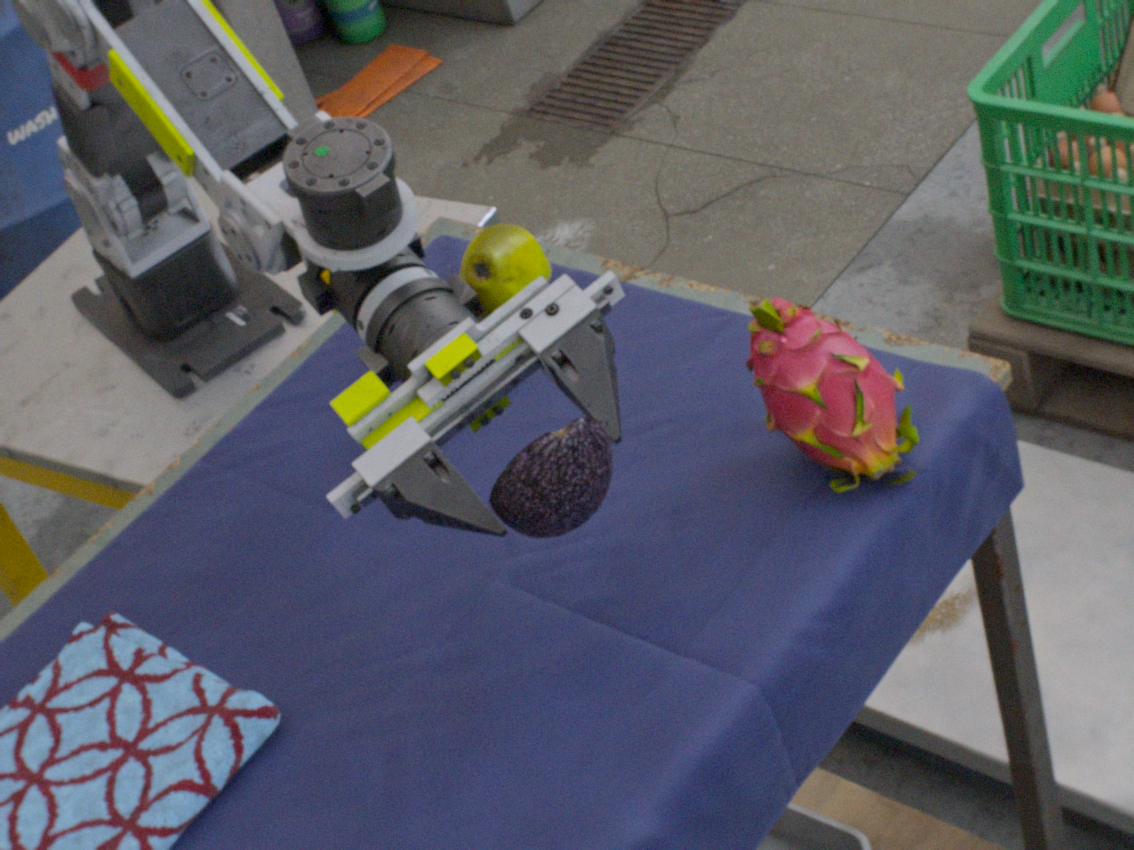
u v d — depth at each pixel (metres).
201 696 1.117
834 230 2.632
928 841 1.588
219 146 1.161
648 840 0.984
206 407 1.465
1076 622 1.881
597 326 1.046
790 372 1.110
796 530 1.118
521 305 1.066
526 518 1.011
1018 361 2.197
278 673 1.143
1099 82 2.247
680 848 1.001
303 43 3.484
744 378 1.234
